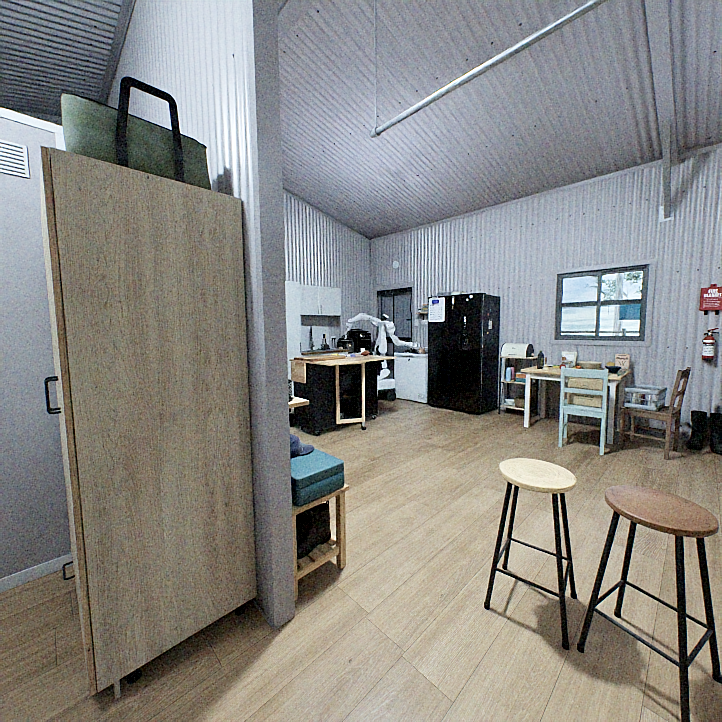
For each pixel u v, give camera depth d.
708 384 3.519
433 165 4.344
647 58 2.675
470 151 4.008
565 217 4.365
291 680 1.216
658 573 1.720
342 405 4.594
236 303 1.375
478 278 5.291
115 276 1.088
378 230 6.463
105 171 1.055
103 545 1.106
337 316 6.448
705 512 1.155
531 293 4.725
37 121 1.633
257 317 1.360
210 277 1.297
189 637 1.390
